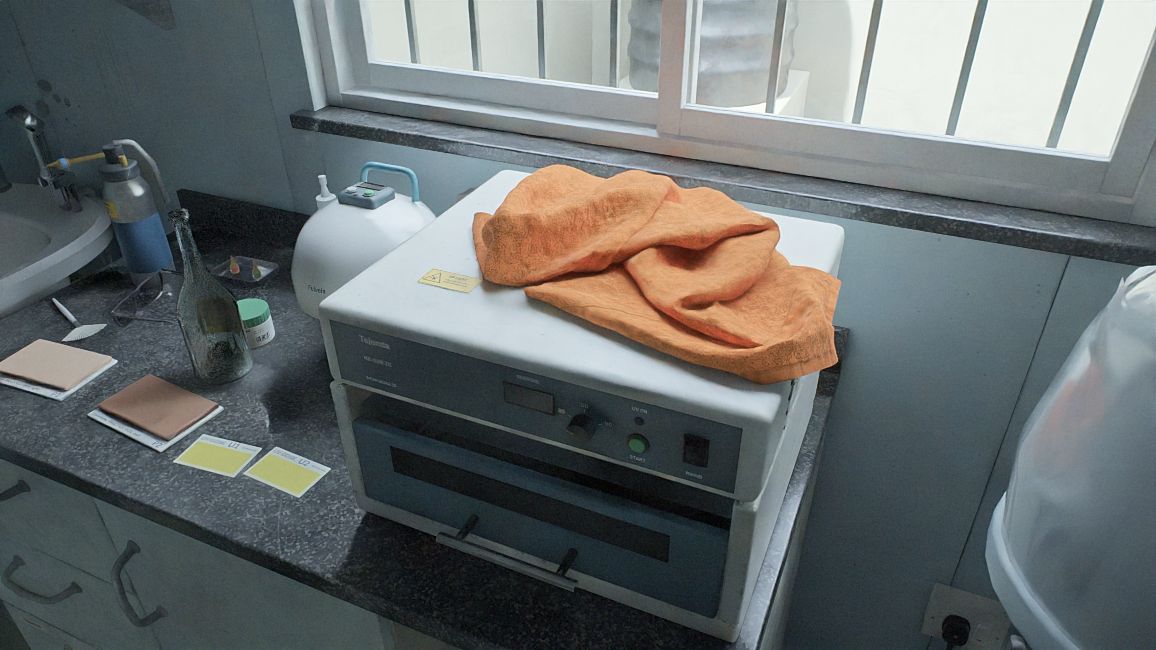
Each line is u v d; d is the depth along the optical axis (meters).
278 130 1.396
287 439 1.041
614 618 0.807
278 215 1.462
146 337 1.246
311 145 1.381
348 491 0.961
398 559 0.873
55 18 1.487
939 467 1.185
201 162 1.518
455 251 0.858
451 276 0.811
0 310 1.359
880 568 1.326
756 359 0.649
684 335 0.699
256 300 1.234
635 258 0.782
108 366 1.177
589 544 0.772
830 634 1.451
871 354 1.139
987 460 1.146
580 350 0.700
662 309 0.724
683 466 0.676
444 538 0.796
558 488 0.751
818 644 1.476
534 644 0.783
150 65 1.446
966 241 1.006
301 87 1.327
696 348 0.671
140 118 1.528
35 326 1.276
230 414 1.085
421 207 1.112
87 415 1.082
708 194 0.944
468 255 0.850
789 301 0.738
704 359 0.664
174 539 0.985
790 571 1.148
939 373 1.110
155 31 1.400
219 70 1.383
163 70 1.439
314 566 0.866
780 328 0.718
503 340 0.714
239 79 1.375
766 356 0.650
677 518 0.716
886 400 1.166
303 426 1.063
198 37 1.366
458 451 0.794
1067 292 0.987
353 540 0.896
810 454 1.006
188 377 1.157
